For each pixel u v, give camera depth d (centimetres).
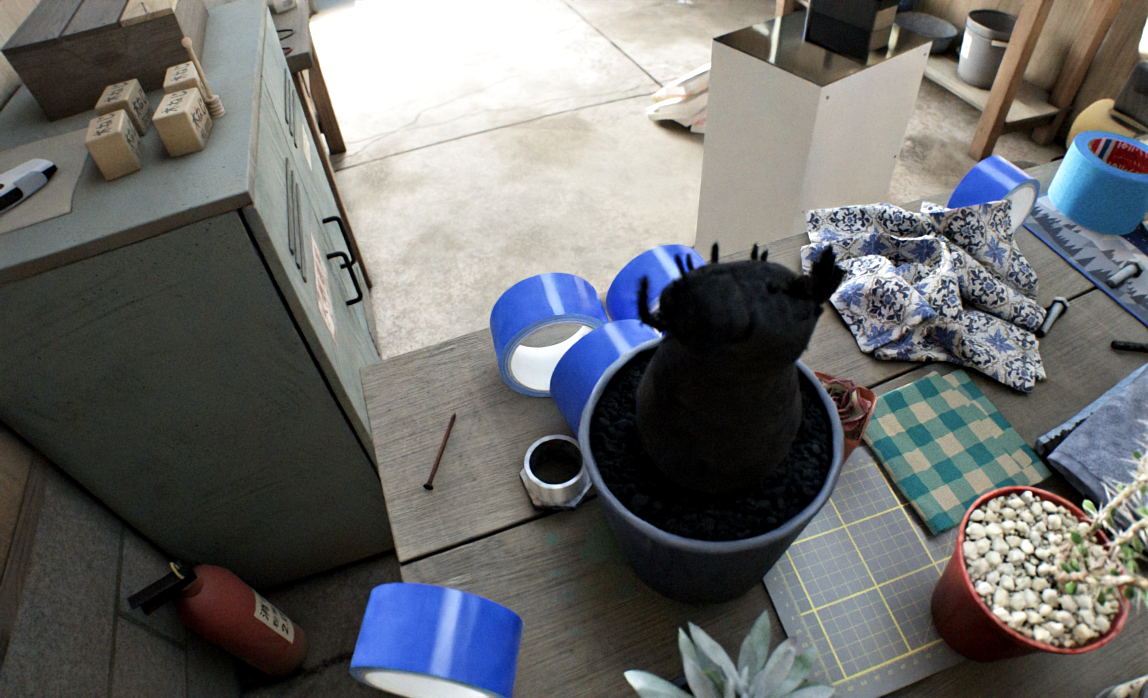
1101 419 46.0
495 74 281.9
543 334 59.1
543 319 47.2
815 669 38.0
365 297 158.5
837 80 116.8
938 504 44.5
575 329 59.4
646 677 29.1
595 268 188.3
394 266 192.9
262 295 74.1
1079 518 34.6
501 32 317.7
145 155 71.9
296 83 137.0
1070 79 211.2
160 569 98.3
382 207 214.4
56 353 67.1
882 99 132.6
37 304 62.2
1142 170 65.5
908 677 37.1
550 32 314.3
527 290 49.4
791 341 26.7
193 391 79.6
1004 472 46.1
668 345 30.7
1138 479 29.5
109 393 74.1
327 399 90.4
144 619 88.2
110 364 71.3
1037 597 31.5
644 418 32.3
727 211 156.1
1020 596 31.5
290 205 86.3
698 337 26.5
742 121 136.5
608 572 43.7
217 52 94.2
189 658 96.8
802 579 42.2
